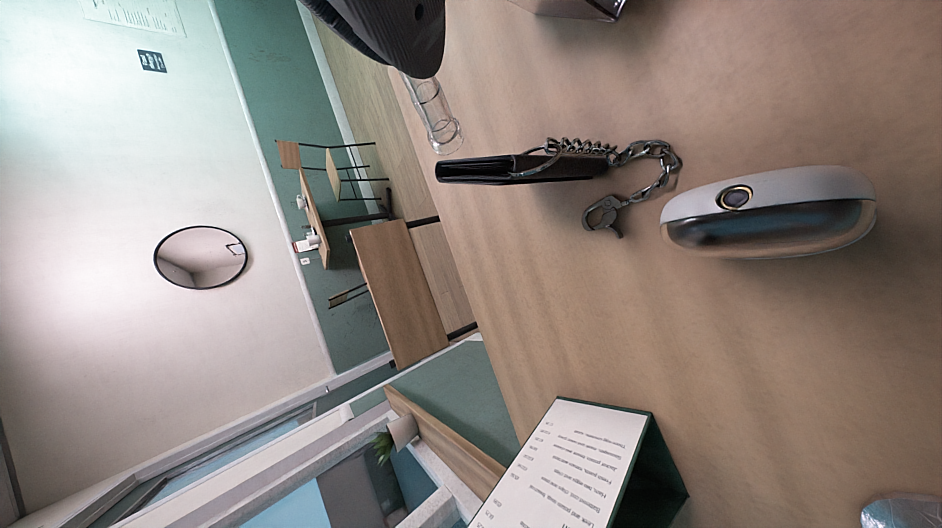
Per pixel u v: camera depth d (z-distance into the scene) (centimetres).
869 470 12.8
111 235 182.1
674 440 20.2
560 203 22.7
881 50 9.8
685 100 14.6
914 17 9.2
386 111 208.8
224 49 246.4
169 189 203.7
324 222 222.7
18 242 161.0
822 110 11.2
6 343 151.0
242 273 216.0
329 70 299.7
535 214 25.3
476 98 27.5
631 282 19.6
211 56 239.7
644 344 20.1
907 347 11.0
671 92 14.9
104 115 193.7
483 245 33.4
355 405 123.2
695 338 17.2
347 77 260.8
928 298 10.4
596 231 20.8
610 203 18.8
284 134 258.3
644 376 20.7
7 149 166.7
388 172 239.7
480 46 25.3
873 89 10.2
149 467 151.8
